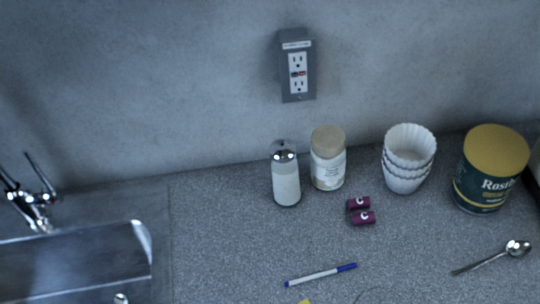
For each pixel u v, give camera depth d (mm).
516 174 822
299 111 888
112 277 982
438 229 890
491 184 830
